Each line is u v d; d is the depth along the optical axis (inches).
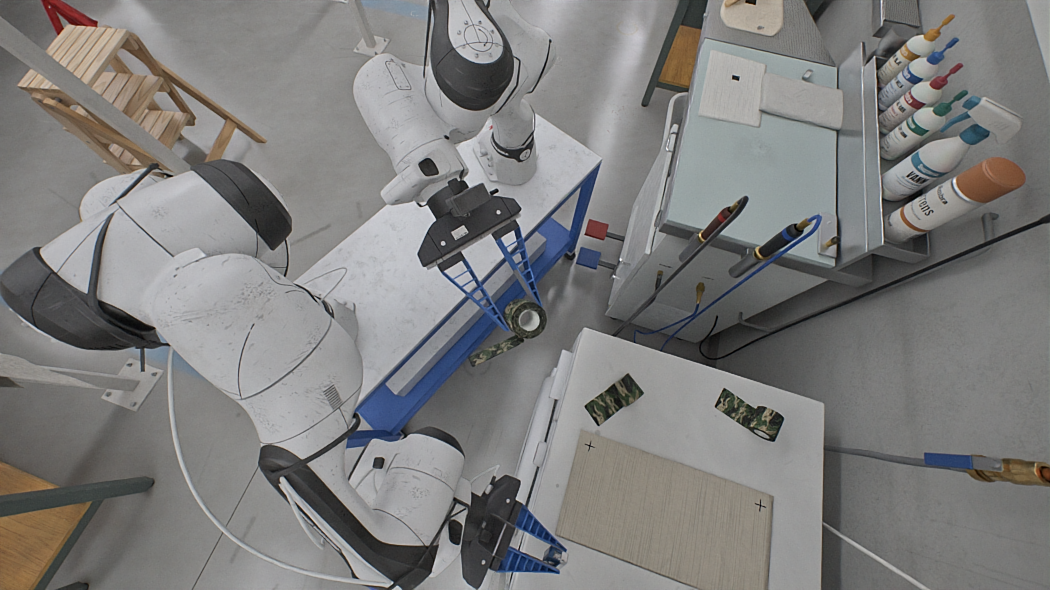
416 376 53.26
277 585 53.24
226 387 12.55
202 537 55.27
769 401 31.61
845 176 35.95
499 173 43.54
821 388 37.83
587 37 97.64
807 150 38.39
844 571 29.68
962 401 25.18
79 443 59.78
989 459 19.54
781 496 28.95
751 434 30.61
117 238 12.14
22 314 11.29
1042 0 25.58
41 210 75.81
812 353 40.61
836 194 36.46
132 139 52.97
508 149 39.88
